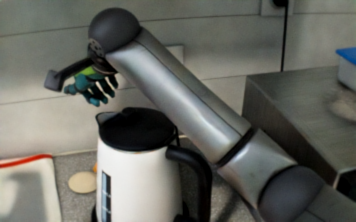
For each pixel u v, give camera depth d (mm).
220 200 794
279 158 489
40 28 745
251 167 483
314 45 968
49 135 869
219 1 833
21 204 748
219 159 503
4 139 837
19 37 740
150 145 579
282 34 923
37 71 787
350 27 975
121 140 583
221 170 505
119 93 871
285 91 755
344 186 537
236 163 487
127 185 599
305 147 629
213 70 915
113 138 587
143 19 804
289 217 455
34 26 739
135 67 512
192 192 812
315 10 917
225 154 496
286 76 813
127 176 592
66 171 851
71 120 867
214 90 943
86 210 753
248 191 489
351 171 556
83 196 787
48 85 523
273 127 726
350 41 998
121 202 616
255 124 796
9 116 815
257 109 780
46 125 854
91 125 889
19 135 845
